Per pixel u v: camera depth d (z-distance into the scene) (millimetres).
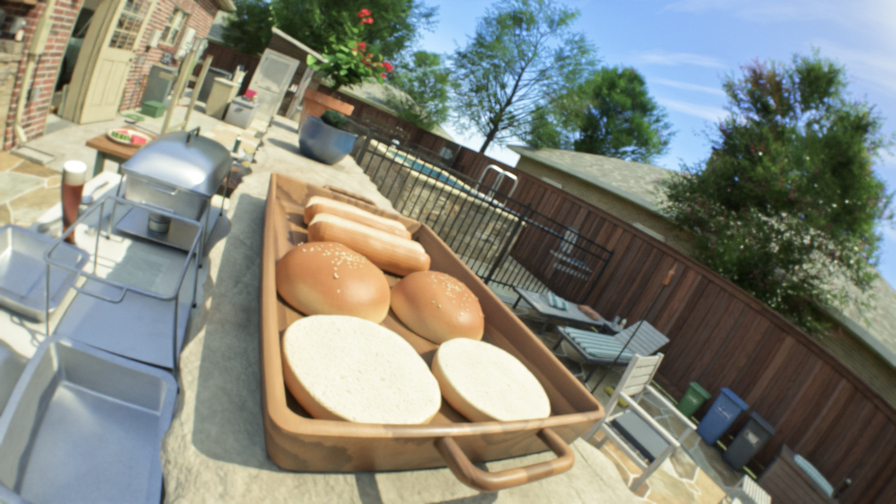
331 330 229
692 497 2134
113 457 364
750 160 4600
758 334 3489
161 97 5019
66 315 484
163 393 497
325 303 257
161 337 642
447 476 188
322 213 384
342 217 426
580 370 3780
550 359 310
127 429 429
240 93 10814
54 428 306
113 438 393
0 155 1347
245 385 177
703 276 4408
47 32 1325
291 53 9224
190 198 904
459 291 358
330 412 165
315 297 256
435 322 315
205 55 9601
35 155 1745
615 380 3966
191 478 111
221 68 10082
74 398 386
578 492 214
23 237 493
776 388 3049
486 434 179
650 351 4118
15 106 1372
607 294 5771
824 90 3495
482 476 142
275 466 142
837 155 2960
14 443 189
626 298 5458
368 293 279
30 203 1378
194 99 4023
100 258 730
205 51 9525
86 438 348
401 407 192
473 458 196
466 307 337
